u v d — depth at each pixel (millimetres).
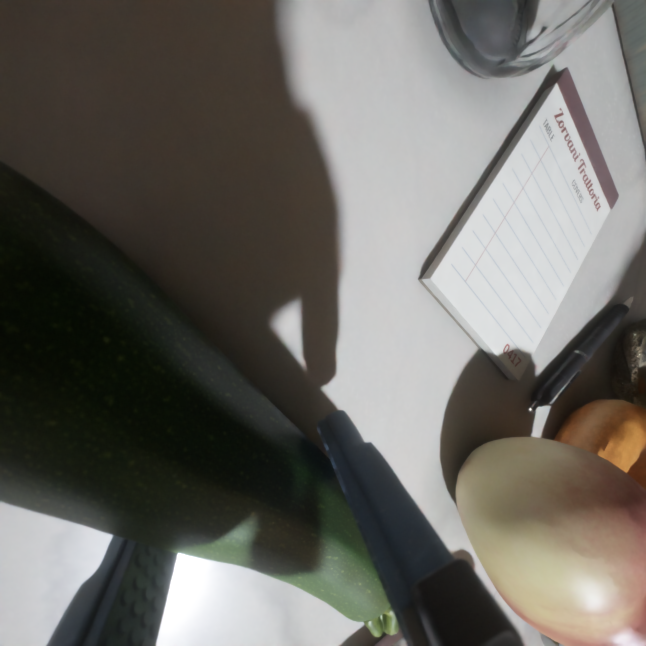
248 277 103
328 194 113
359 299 123
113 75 82
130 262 60
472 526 131
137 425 51
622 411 180
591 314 204
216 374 67
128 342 51
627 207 211
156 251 91
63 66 77
